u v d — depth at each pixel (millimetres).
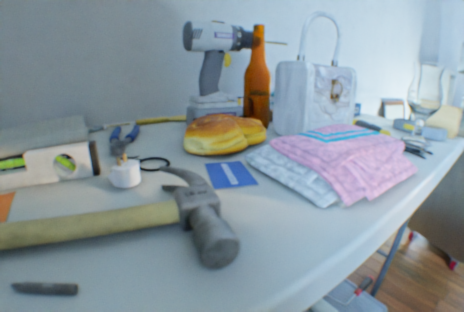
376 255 1105
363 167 240
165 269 145
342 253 161
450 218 902
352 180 233
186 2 609
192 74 695
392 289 882
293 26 848
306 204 227
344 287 874
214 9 662
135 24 557
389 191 250
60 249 149
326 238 177
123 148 355
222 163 323
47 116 503
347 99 451
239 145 349
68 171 271
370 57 1220
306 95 392
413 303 790
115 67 566
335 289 874
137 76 607
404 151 401
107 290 122
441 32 1978
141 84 621
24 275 119
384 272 766
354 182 231
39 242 139
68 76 506
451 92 1722
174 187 241
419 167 323
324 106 424
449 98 1750
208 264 143
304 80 388
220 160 338
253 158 306
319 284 151
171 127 531
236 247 147
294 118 429
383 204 223
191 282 136
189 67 683
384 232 209
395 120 595
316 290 152
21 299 102
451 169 894
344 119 465
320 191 233
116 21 527
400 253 1098
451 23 1854
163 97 668
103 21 509
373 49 1218
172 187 242
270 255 161
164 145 401
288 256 159
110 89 577
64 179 257
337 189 224
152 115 667
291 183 253
